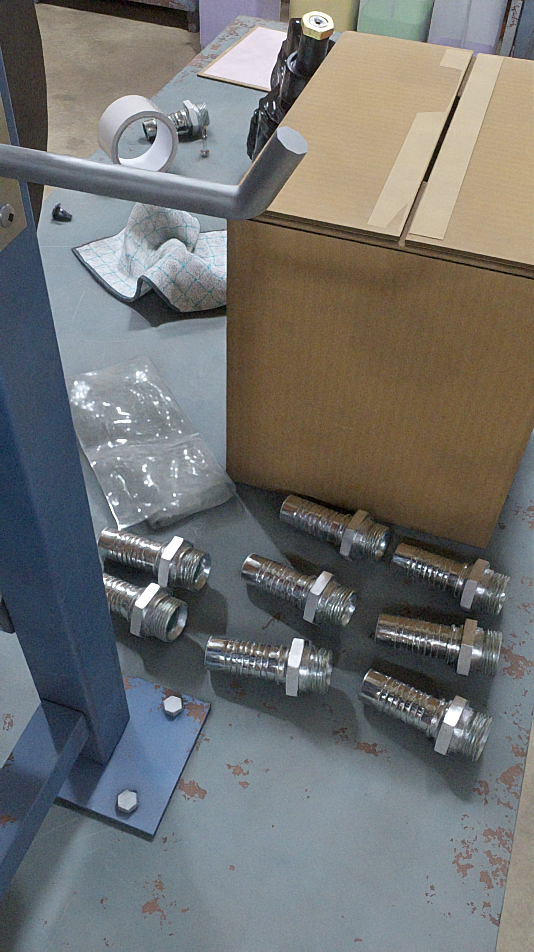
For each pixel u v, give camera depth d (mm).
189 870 537
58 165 249
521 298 531
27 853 541
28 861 537
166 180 241
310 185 568
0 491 363
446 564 667
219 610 668
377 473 691
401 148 607
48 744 502
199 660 637
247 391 669
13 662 631
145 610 621
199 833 553
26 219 292
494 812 568
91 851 543
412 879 538
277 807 566
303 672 595
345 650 647
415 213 549
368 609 673
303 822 560
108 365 859
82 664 472
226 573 692
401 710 589
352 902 528
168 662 635
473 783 581
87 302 928
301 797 571
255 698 618
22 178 257
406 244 533
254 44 1404
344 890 532
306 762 587
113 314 915
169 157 1097
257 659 607
